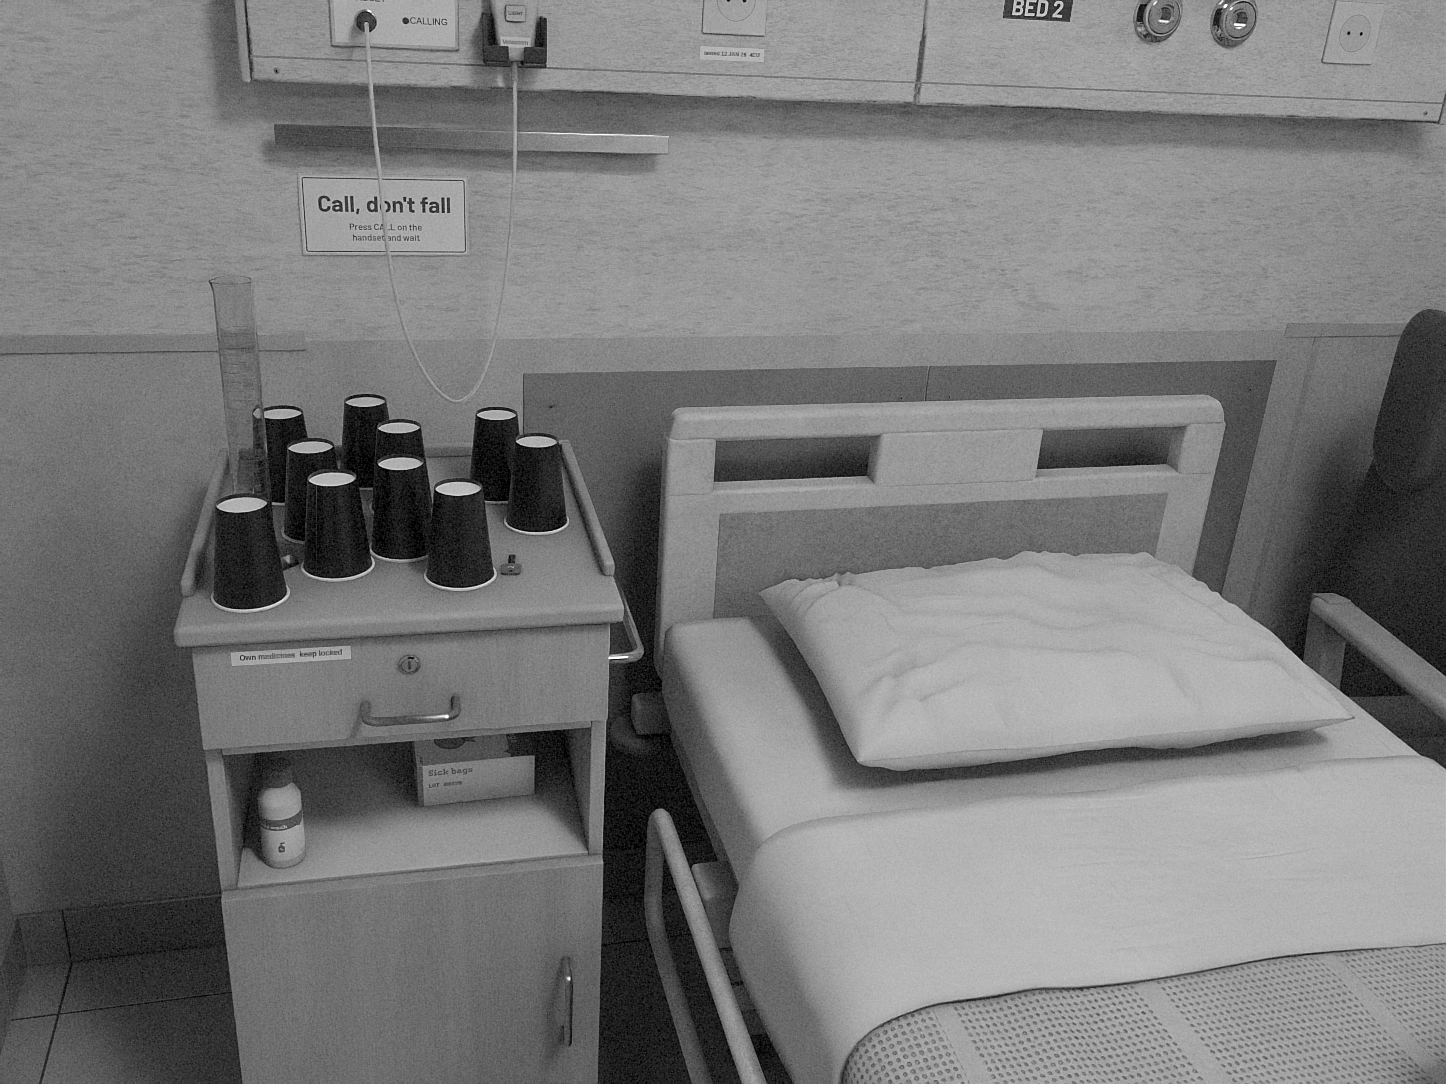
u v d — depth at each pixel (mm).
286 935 1552
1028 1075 1148
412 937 1594
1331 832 1491
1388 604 2107
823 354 2007
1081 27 1821
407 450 1609
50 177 1649
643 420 1974
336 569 1469
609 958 2187
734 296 1934
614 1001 2099
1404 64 1967
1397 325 2243
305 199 1731
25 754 1950
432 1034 1662
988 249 2004
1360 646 1951
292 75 1602
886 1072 1158
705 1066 1614
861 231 1942
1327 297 2190
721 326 1948
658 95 1722
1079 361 2122
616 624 2104
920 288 2002
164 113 1652
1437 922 1364
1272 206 2094
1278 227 2113
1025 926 1311
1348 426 2309
